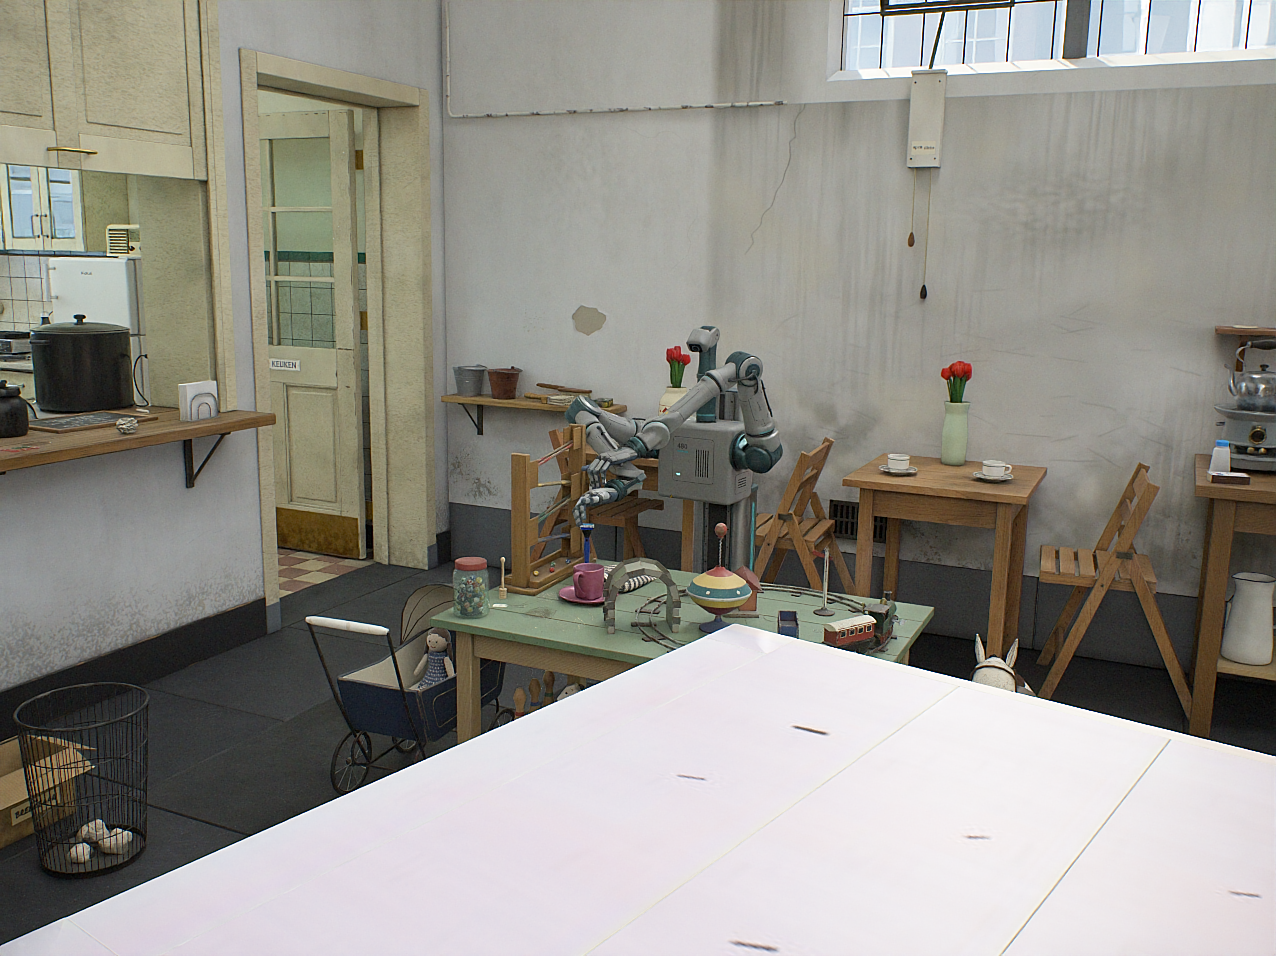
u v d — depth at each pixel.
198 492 4.178
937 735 0.534
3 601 3.512
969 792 0.477
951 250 4.421
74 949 0.361
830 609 2.961
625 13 4.835
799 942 0.371
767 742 0.523
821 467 4.626
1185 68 3.984
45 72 3.437
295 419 5.689
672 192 4.875
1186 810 0.465
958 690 0.590
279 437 5.745
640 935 0.373
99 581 3.824
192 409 3.958
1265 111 3.903
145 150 3.780
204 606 4.257
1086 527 4.373
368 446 5.801
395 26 4.929
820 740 0.526
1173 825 0.452
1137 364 4.203
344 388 5.516
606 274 5.071
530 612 2.894
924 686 0.595
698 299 4.903
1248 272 4.002
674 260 4.921
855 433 4.702
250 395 4.366
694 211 4.846
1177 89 4.005
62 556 3.686
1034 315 4.329
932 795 0.474
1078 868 0.419
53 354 4.170
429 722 3.041
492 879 0.405
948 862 0.422
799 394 4.778
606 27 4.882
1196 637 4.147
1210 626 3.659
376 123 5.209
